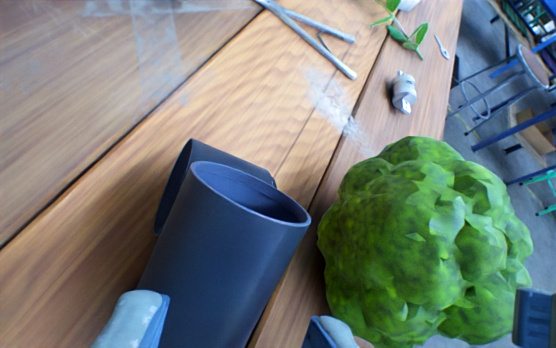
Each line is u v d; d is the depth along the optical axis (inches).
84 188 7.62
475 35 149.06
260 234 4.72
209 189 4.69
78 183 7.63
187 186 5.04
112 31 9.54
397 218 7.37
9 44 7.91
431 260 6.98
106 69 9.01
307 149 12.07
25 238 6.71
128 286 7.37
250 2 13.48
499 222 7.48
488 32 162.89
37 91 7.86
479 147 100.12
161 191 8.57
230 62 11.61
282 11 13.99
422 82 19.43
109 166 8.10
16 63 7.84
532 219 107.20
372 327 8.12
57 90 8.11
